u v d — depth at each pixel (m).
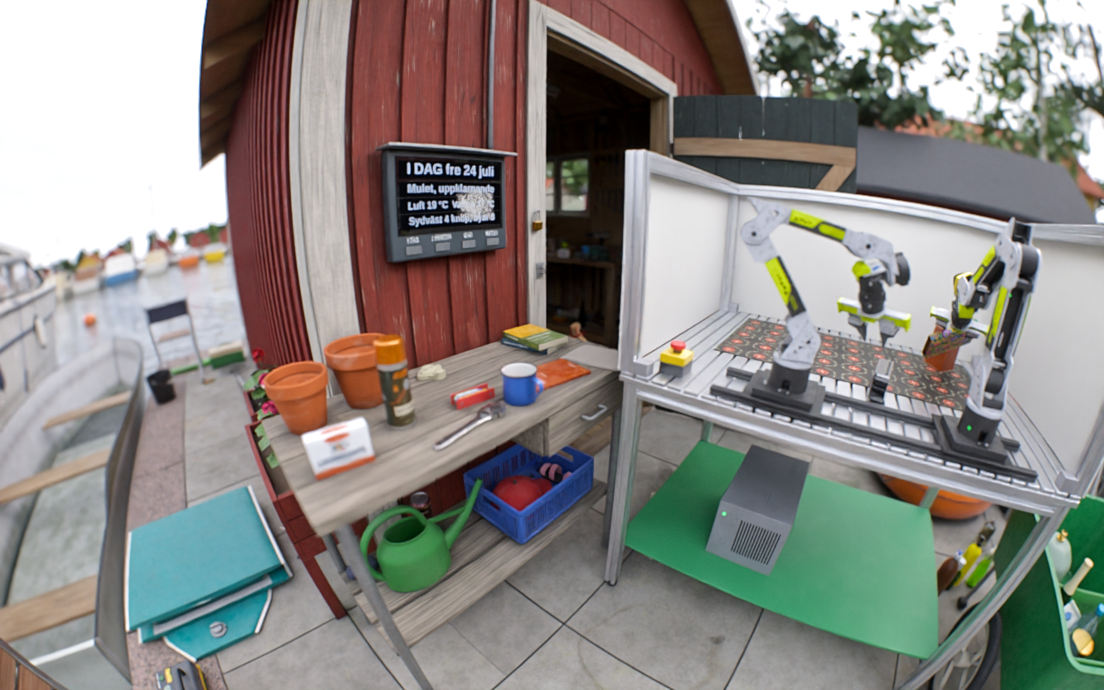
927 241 1.028
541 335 1.279
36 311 2.364
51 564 0.789
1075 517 0.486
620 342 0.980
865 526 1.132
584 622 1.123
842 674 0.761
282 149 0.889
